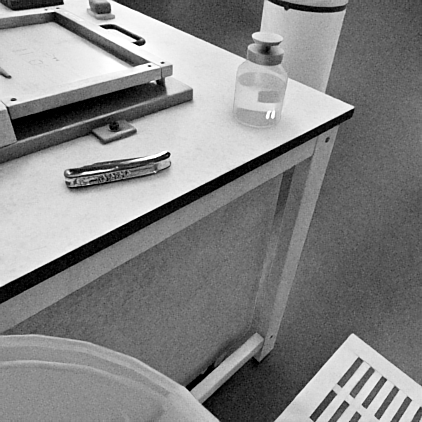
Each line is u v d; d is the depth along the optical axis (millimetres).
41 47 622
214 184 463
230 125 557
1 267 334
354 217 1593
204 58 746
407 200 1713
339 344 1146
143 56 583
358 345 1144
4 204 393
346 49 3227
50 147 476
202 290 719
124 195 420
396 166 1917
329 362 1095
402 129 2223
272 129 558
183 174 458
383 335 1182
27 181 424
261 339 981
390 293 1308
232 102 613
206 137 526
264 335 976
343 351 1125
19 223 375
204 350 881
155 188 434
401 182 1815
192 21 3449
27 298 352
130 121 541
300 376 1062
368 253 1443
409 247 1486
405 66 3035
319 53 1645
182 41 809
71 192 416
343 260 1405
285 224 745
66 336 507
